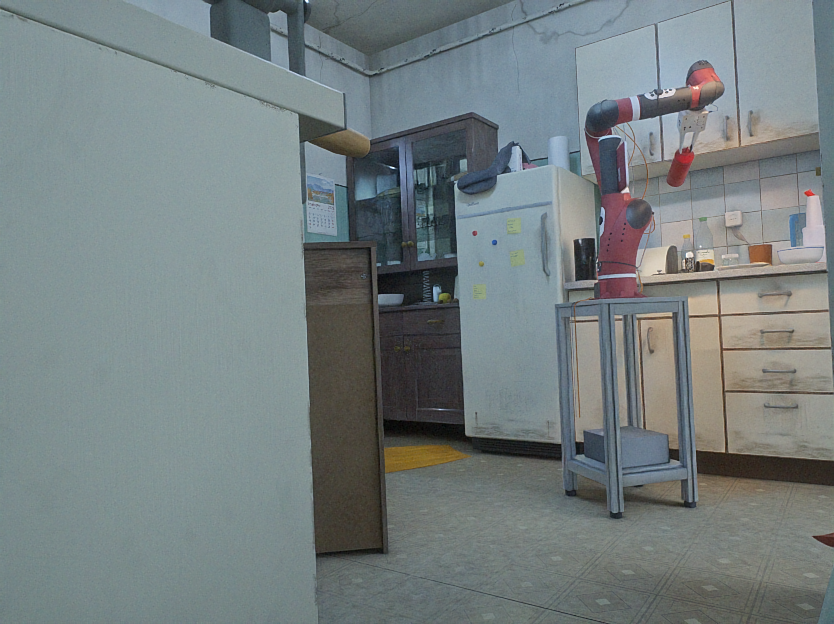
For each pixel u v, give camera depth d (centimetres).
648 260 294.5
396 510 226.7
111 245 30.9
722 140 273.0
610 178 225.6
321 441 182.4
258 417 38.0
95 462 29.8
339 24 384.9
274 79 40.4
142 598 31.4
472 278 314.3
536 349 294.1
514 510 220.5
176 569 33.0
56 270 28.7
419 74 405.8
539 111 356.8
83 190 29.9
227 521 35.8
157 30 33.6
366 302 185.5
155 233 32.9
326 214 387.9
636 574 160.9
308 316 182.9
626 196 242.9
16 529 26.9
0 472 26.5
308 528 41.0
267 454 38.5
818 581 152.1
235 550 36.2
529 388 296.4
